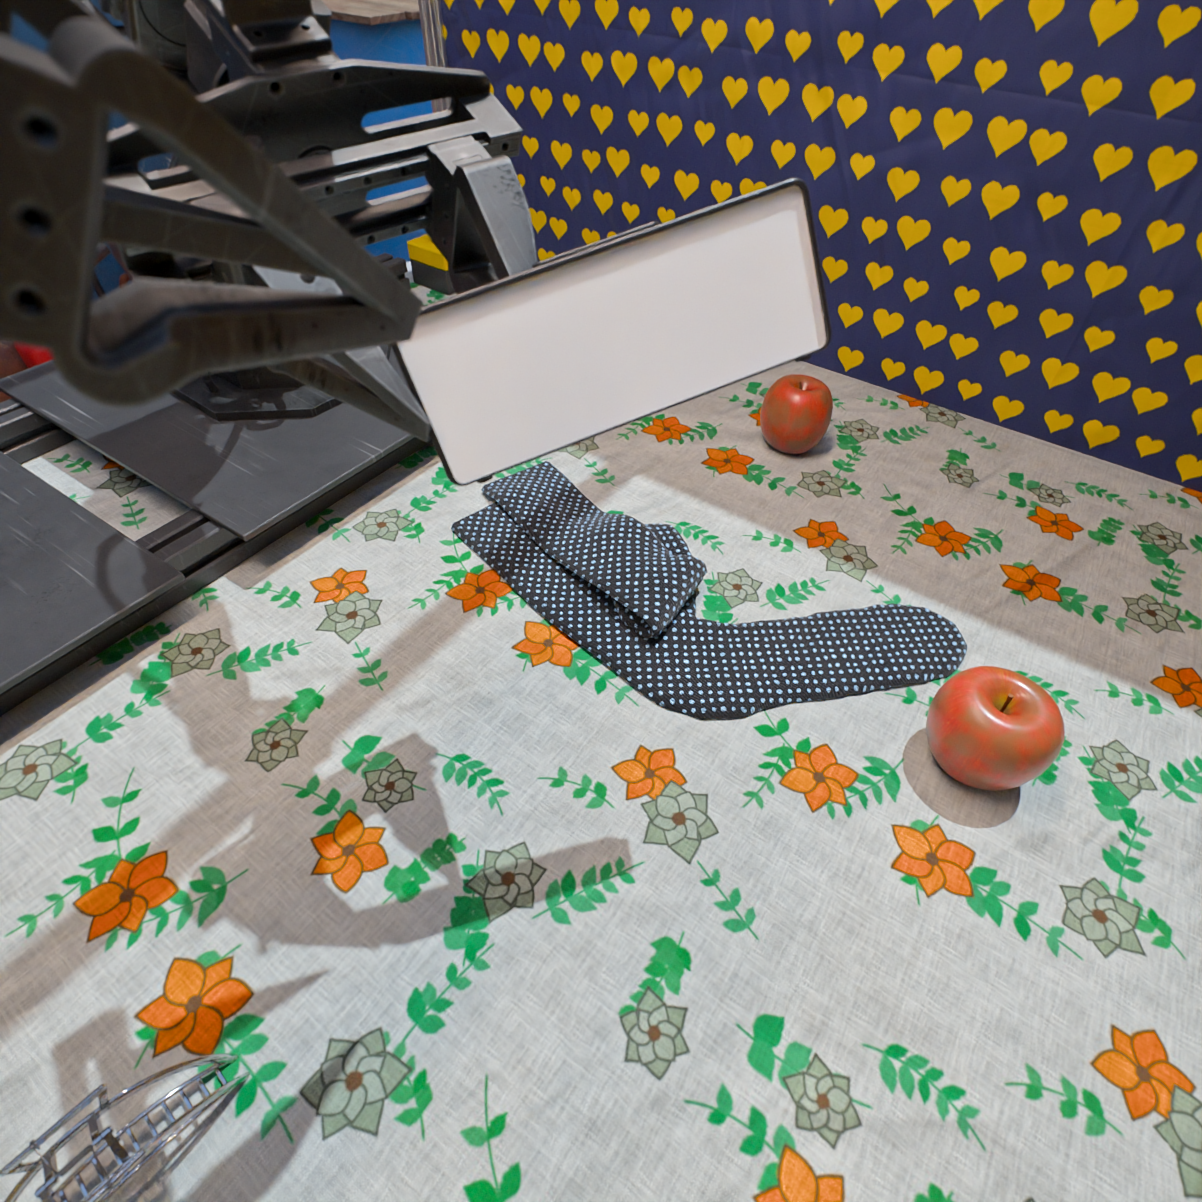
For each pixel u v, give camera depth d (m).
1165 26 0.526
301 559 0.579
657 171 0.810
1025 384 0.728
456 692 0.493
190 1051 0.341
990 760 0.415
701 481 0.675
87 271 0.108
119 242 0.163
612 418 0.247
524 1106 0.331
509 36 0.812
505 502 0.618
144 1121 0.322
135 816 0.421
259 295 0.141
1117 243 0.618
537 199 0.922
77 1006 0.352
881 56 0.632
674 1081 0.340
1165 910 0.408
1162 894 0.414
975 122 0.623
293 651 0.512
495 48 0.830
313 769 0.447
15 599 0.474
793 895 0.405
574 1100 0.334
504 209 0.246
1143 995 0.376
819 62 0.661
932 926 0.396
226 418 0.629
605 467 0.684
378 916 0.387
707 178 0.783
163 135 0.104
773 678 0.503
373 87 0.241
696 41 0.708
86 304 0.111
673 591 0.525
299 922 0.384
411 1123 0.325
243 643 0.515
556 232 0.937
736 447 0.718
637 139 0.801
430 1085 0.335
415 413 0.226
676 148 0.783
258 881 0.398
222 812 0.425
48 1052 0.338
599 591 0.551
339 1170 0.313
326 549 0.588
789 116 0.702
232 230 0.174
